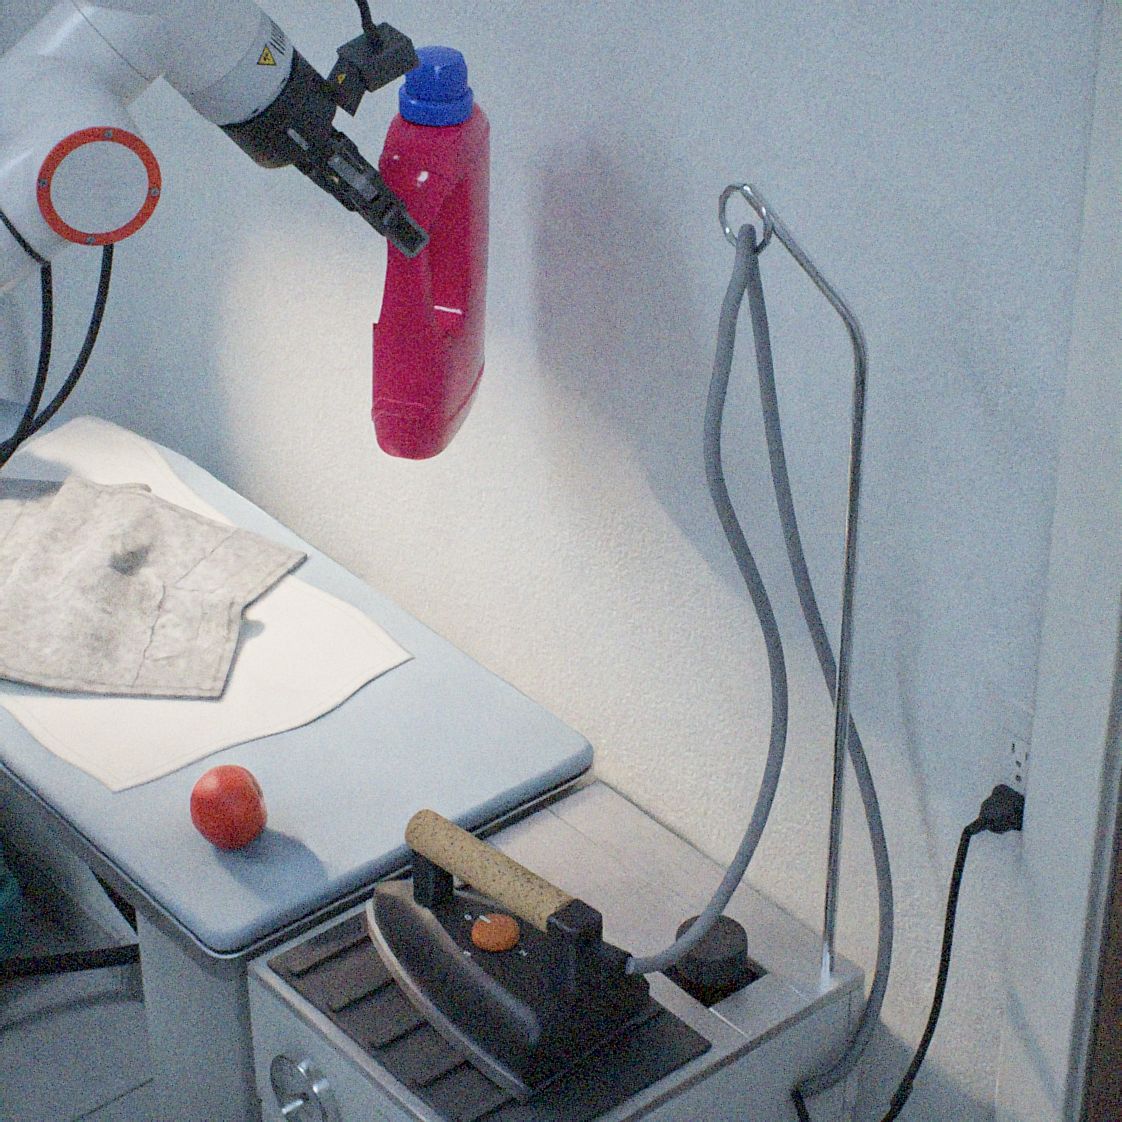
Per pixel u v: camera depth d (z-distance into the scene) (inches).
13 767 90.61
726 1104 81.08
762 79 78.10
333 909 85.65
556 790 90.29
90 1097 128.64
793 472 82.97
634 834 88.35
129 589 96.88
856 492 74.49
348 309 98.99
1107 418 71.45
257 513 102.61
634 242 85.07
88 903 135.67
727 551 86.78
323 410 102.71
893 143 74.96
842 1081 84.64
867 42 74.41
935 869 84.22
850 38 74.85
